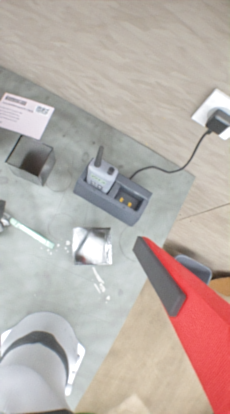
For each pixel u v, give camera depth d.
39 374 0.243
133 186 0.496
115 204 0.481
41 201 0.512
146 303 1.365
